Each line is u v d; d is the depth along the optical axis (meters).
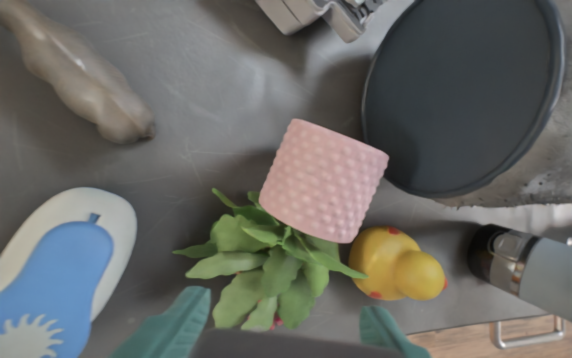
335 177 0.241
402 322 0.423
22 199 0.259
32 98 0.259
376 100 0.354
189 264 0.309
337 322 0.382
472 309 0.474
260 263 0.275
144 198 0.291
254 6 0.327
